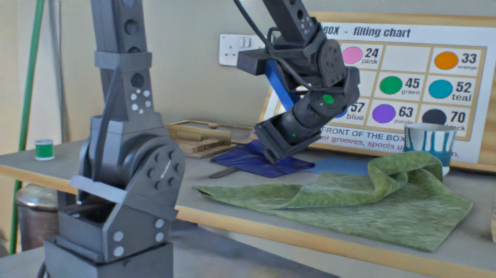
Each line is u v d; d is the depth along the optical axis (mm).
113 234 448
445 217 637
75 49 1537
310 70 718
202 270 584
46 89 1619
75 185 495
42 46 1595
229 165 873
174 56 1370
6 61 1700
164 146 480
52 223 1284
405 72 983
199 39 1324
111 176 484
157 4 1366
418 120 939
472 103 910
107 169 484
